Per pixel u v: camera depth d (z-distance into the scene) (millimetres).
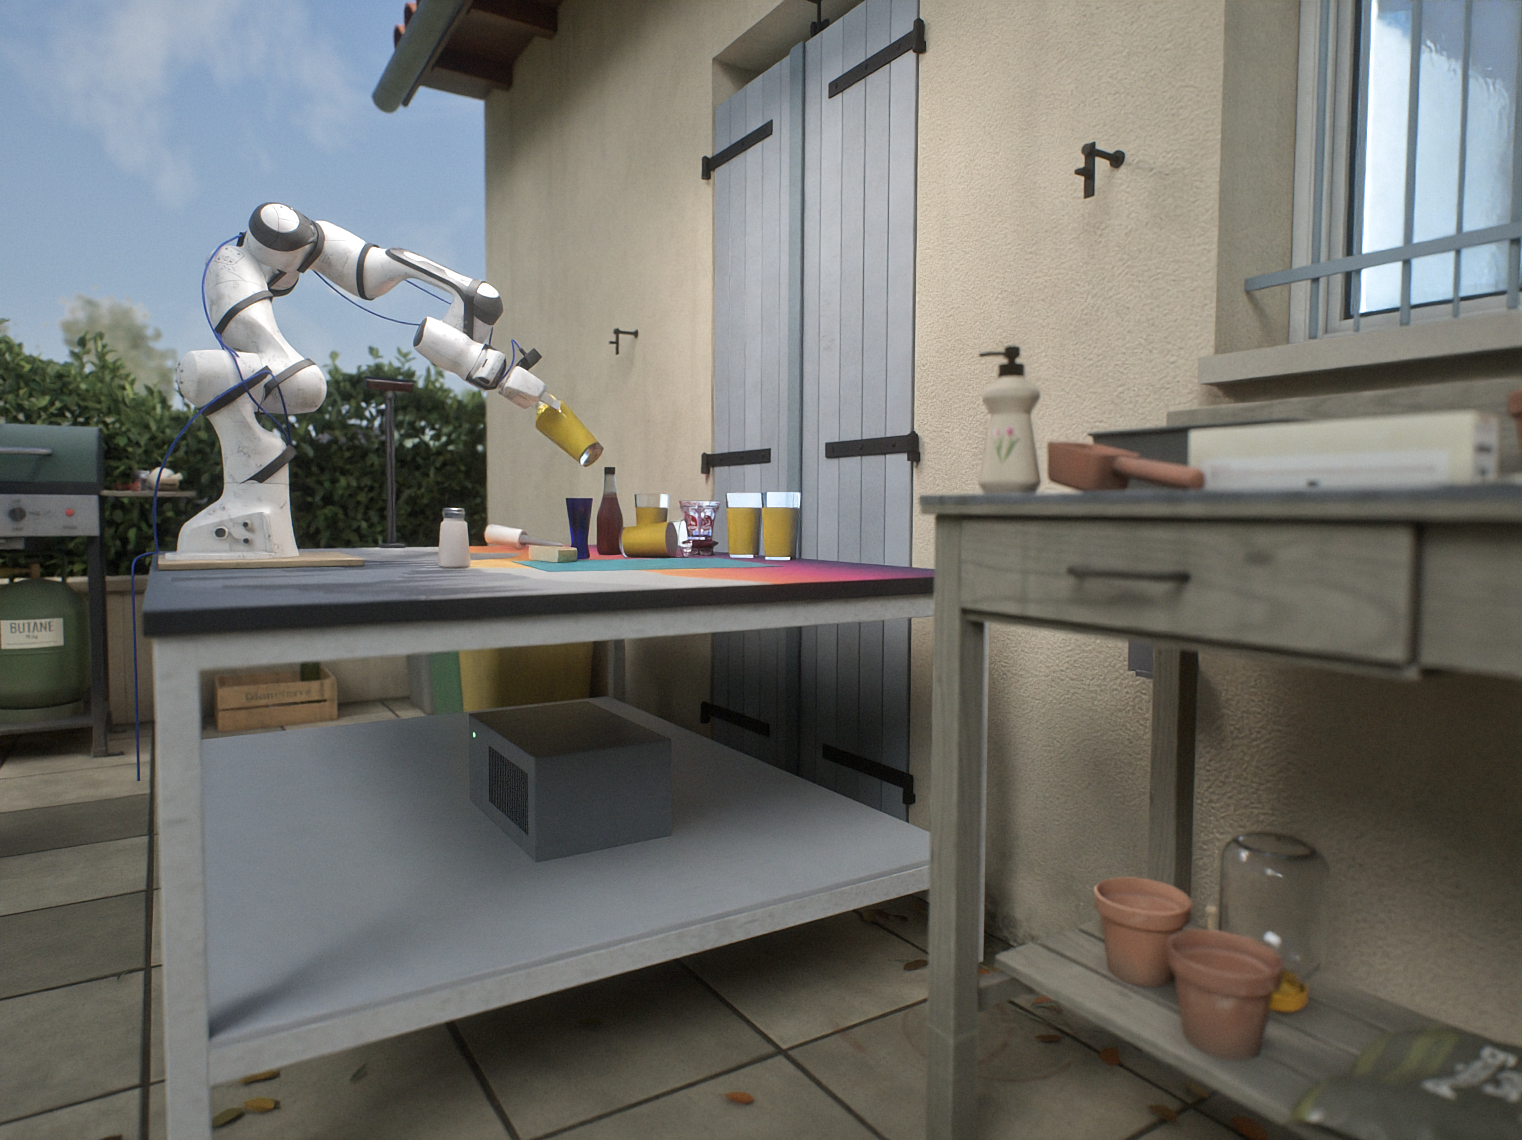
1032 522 1021
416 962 1230
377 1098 1321
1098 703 1618
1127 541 921
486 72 4068
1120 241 1560
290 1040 1090
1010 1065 1407
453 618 1156
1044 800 1723
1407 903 1222
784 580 1468
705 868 1558
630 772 1663
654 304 3015
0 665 3024
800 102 2298
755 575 1578
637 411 3140
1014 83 1743
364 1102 1312
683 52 2812
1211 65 1420
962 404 1874
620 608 1273
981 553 1085
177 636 1012
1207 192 1430
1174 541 878
